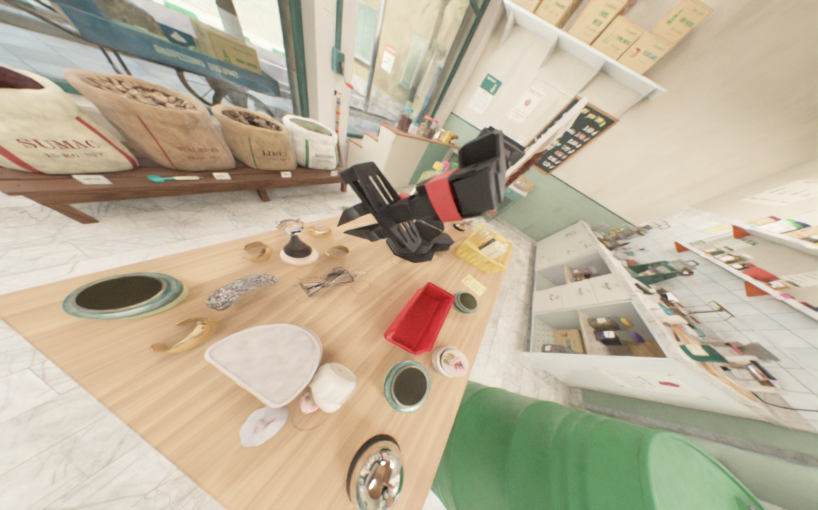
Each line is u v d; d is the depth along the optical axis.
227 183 1.083
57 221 0.816
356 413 0.284
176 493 0.524
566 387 1.412
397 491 0.220
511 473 0.465
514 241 3.171
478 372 1.184
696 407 0.928
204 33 1.300
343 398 0.244
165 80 1.972
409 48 5.773
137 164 0.885
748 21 1.399
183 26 3.550
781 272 1.153
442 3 3.883
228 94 1.529
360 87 7.320
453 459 0.615
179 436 0.208
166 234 0.965
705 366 0.799
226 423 0.227
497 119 2.536
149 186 0.865
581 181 2.532
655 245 2.021
